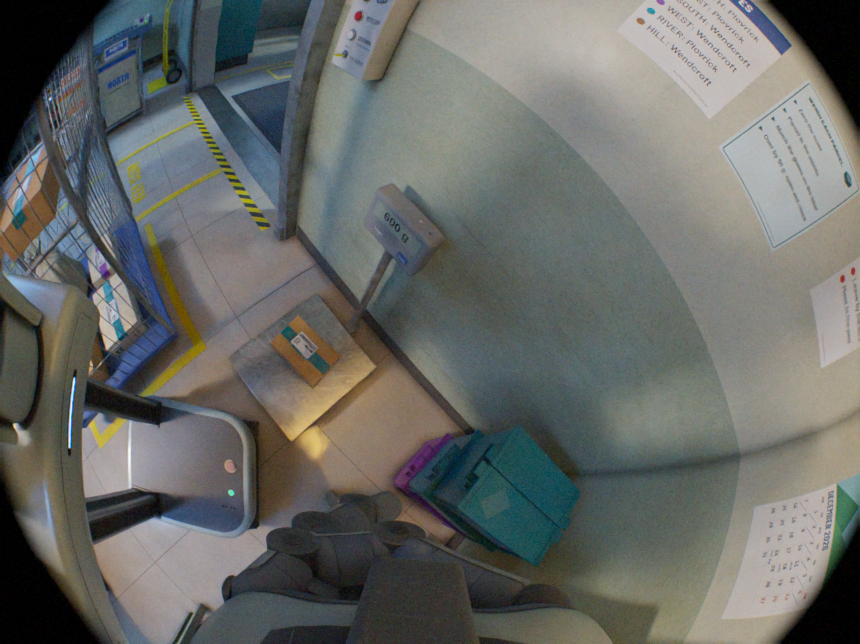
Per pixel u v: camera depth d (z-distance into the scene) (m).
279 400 1.099
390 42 0.467
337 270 1.363
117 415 0.438
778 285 0.277
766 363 0.349
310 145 0.933
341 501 0.119
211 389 1.035
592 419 0.830
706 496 0.485
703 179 0.313
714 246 0.360
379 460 1.262
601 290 0.592
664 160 0.348
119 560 0.415
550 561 0.741
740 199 0.276
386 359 1.453
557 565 0.704
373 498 0.130
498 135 0.530
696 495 0.519
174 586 0.546
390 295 1.177
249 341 1.121
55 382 0.107
